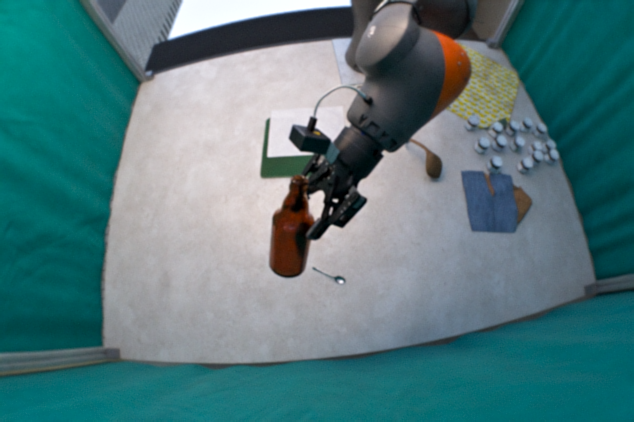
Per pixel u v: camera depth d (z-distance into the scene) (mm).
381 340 764
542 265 803
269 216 891
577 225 839
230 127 1008
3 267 442
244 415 352
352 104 374
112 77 926
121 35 2567
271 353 763
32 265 542
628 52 485
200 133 1007
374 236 860
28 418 205
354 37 959
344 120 995
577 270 787
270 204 904
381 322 780
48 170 621
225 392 478
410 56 298
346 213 385
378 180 917
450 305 784
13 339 428
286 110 1019
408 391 392
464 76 329
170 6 2669
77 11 648
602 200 728
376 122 349
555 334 479
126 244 880
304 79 1069
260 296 815
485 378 352
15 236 490
